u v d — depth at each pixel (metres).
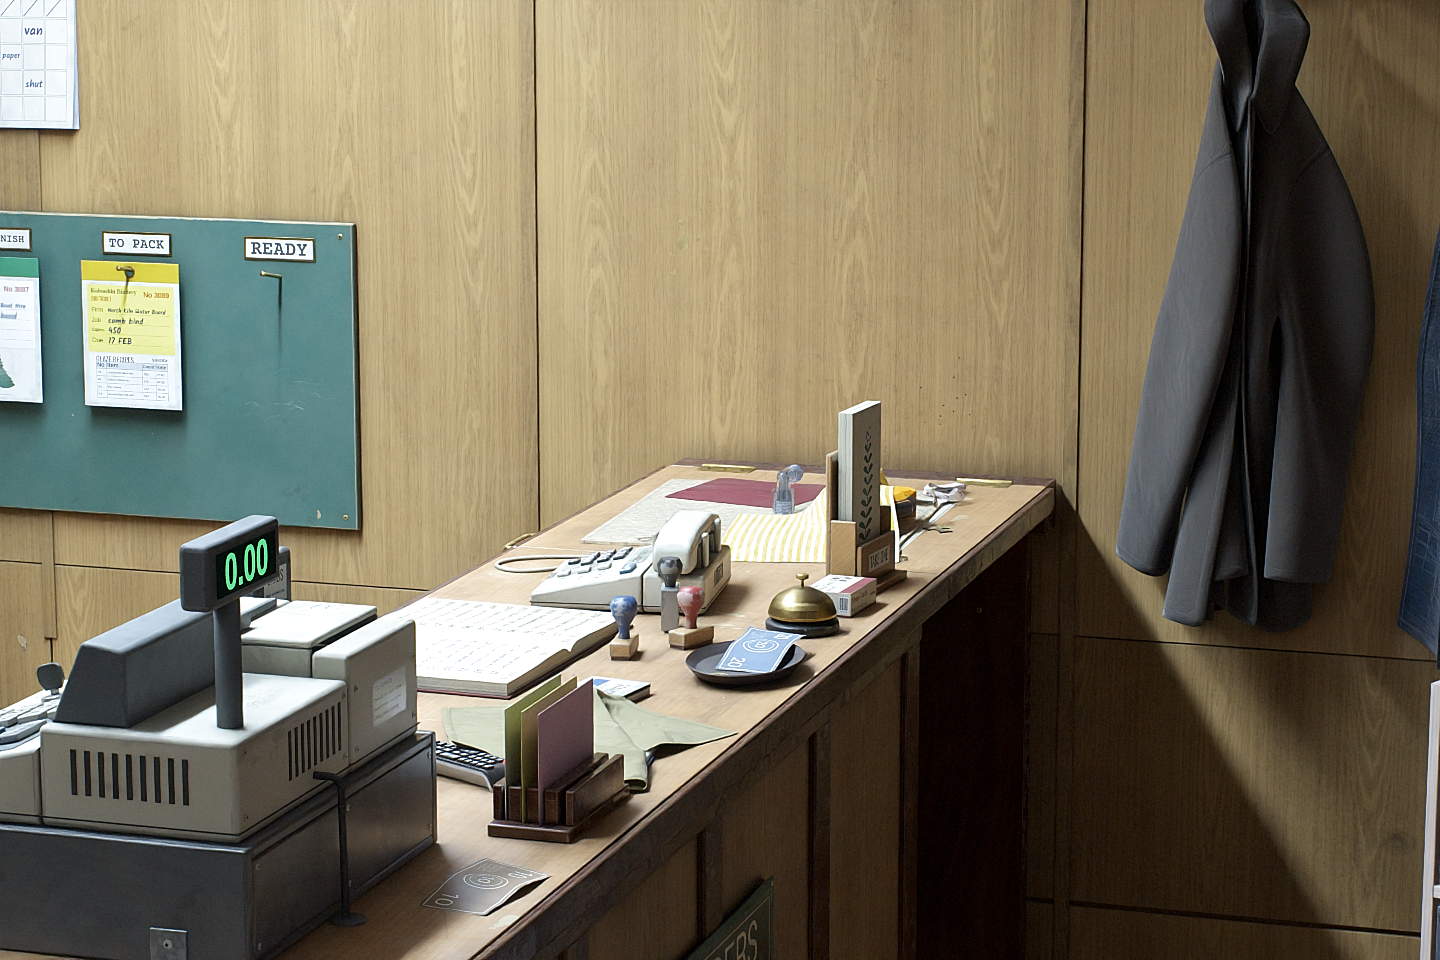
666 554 4.025
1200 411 4.648
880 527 4.256
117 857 2.779
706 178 5.010
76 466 5.390
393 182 5.161
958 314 4.930
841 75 4.922
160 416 5.330
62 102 5.290
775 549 4.405
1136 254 4.836
